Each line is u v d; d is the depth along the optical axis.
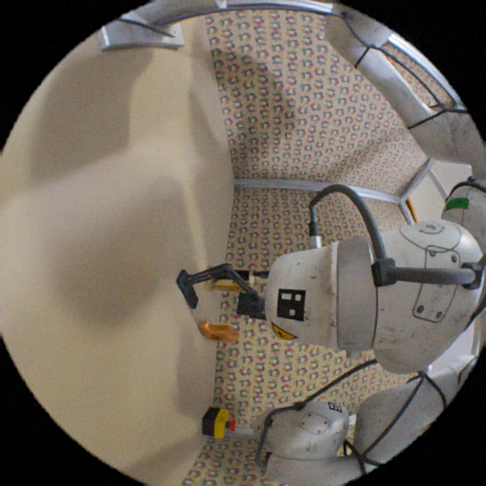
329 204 0.553
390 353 0.051
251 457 0.110
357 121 0.295
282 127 0.386
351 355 0.065
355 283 0.058
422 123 0.056
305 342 0.086
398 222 0.485
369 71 0.058
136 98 0.074
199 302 0.271
